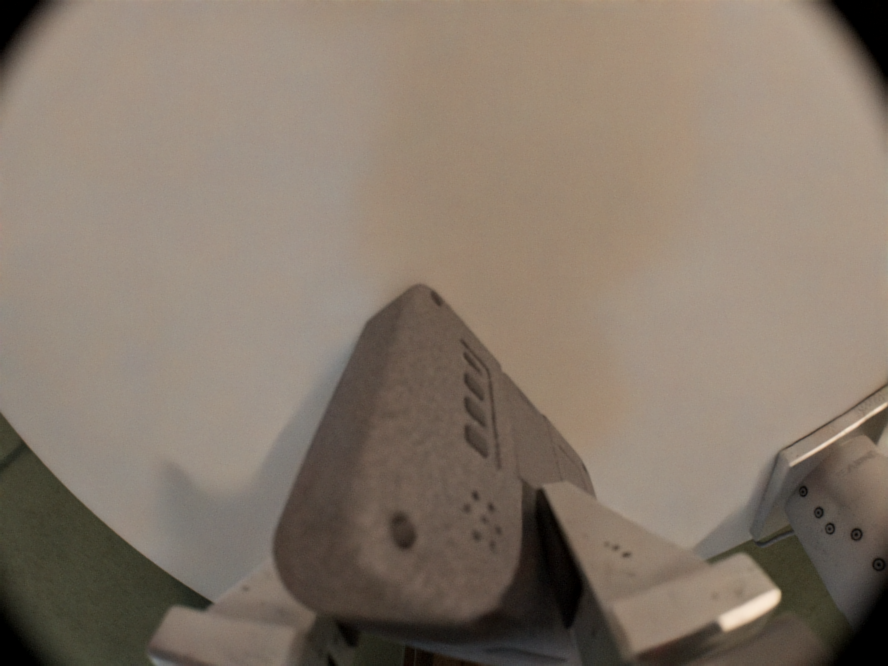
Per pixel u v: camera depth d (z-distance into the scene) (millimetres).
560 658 65
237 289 131
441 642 53
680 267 115
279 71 90
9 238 119
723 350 131
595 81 88
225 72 89
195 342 146
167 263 126
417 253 121
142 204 113
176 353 150
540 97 92
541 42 83
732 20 67
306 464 65
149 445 193
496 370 127
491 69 89
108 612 474
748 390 141
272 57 88
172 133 99
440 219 114
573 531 63
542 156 102
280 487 195
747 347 129
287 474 188
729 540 225
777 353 129
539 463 109
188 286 131
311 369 148
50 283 134
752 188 96
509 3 78
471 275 123
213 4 76
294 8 79
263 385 155
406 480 54
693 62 78
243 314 136
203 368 153
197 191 111
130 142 100
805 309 116
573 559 58
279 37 84
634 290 121
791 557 410
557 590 62
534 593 61
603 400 147
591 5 75
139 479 222
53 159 99
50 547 423
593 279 121
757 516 199
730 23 68
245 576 297
